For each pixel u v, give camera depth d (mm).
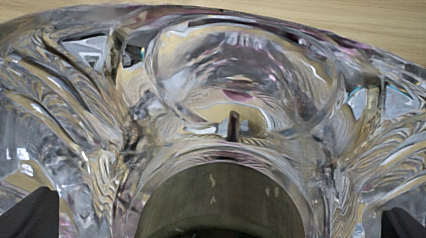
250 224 87
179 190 96
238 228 87
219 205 90
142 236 92
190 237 91
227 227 87
